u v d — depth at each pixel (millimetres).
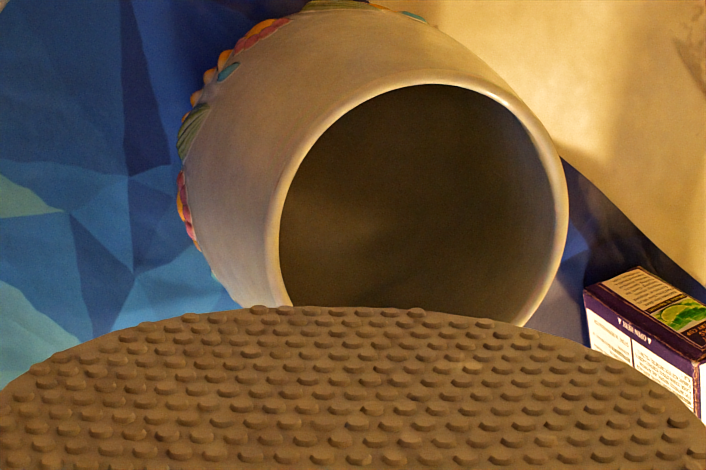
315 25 242
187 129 254
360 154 308
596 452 113
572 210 345
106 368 134
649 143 353
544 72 332
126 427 116
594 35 334
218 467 109
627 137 349
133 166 299
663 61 345
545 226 238
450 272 285
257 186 213
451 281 281
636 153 352
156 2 288
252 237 215
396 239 309
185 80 297
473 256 280
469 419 122
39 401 123
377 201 311
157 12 288
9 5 274
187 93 298
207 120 245
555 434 119
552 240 232
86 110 290
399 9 311
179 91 297
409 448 115
